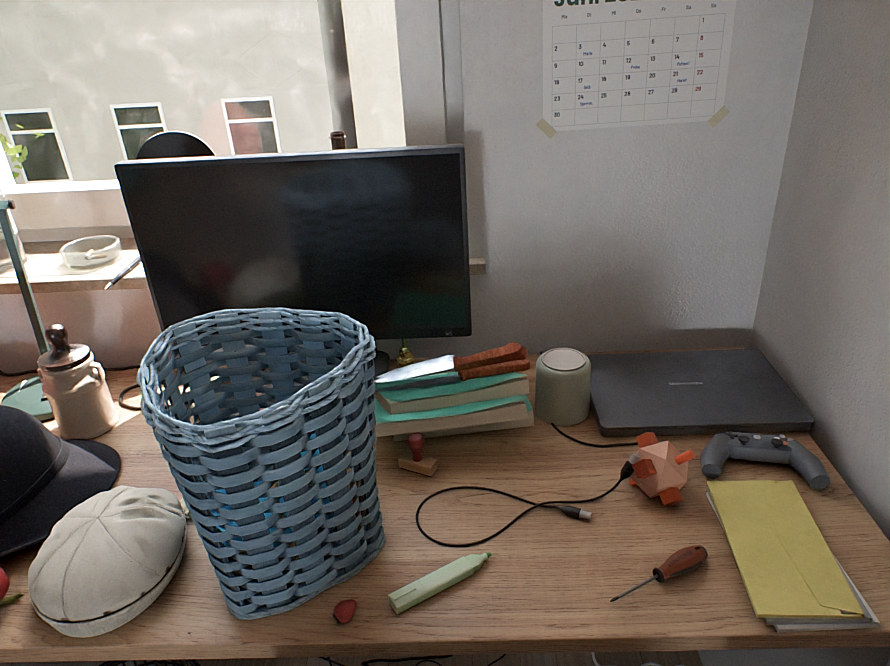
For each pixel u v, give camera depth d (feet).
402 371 3.961
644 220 3.992
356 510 2.635
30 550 2.972
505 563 2.764
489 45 3.551
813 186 3.493
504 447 3.434
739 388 3.653
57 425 3.826
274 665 5.125
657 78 3.610
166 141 3.960
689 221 3.990
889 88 2.838
